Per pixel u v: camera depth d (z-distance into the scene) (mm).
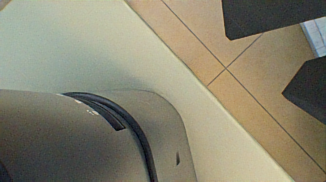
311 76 98
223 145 326
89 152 130
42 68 346
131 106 225
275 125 1055
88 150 130
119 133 173
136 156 180
